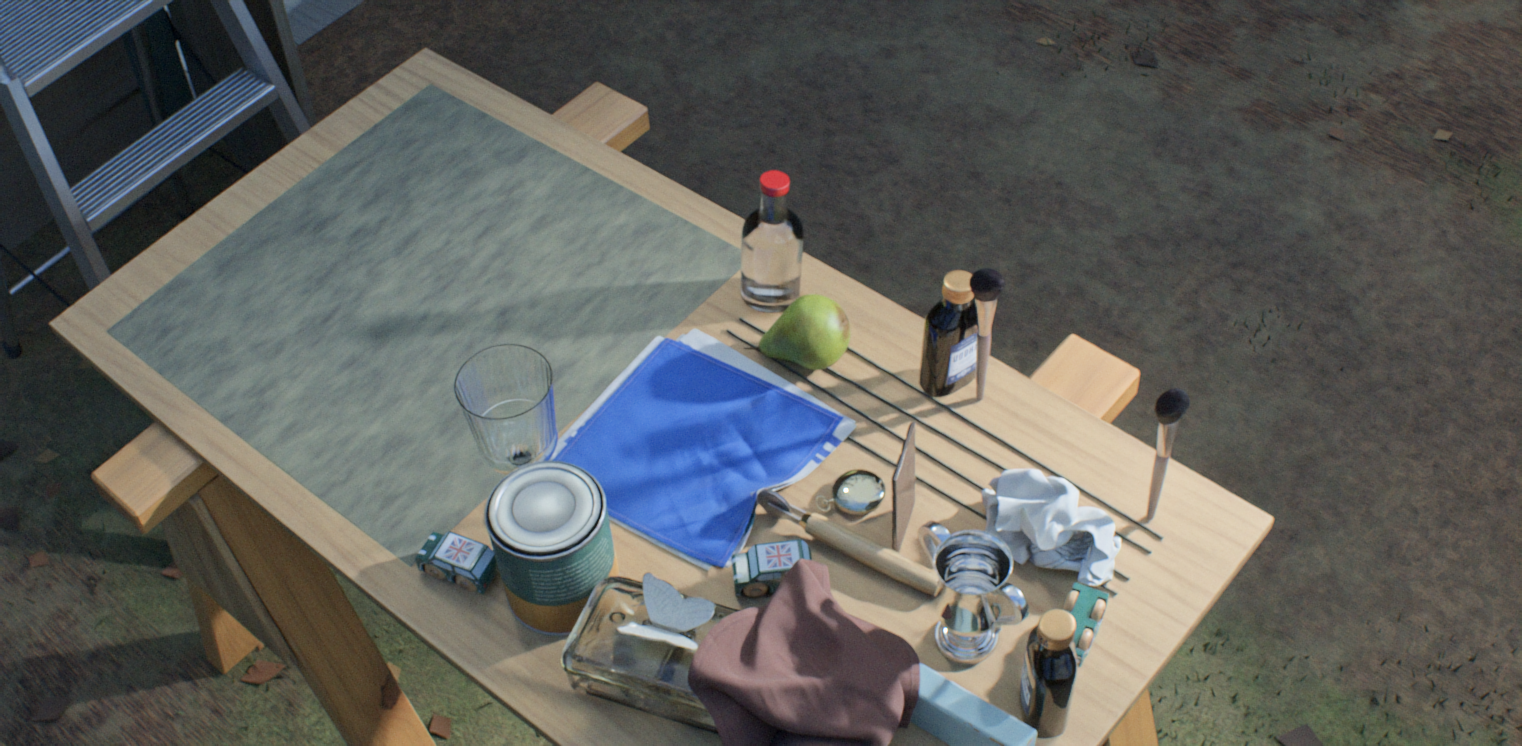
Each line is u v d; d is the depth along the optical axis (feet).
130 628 8.126
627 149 10.166
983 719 4.863
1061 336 9.006
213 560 6.328
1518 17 10.627
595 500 5.158
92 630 8.127
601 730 5.123
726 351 6.057
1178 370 8.805
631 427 5.868
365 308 6.333
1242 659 7.652
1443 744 7.262
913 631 5.287
